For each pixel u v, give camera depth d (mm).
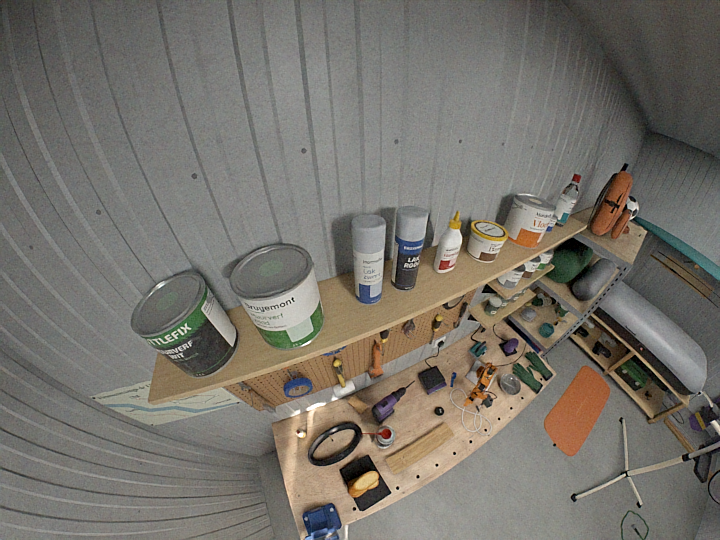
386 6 224
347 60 271
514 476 1216
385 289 514
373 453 930
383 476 838
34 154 130
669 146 914
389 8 227
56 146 150
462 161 488
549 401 1641
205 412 738
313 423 1065
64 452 256
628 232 881
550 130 538
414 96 343
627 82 490
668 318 1166
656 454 796
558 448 1279
